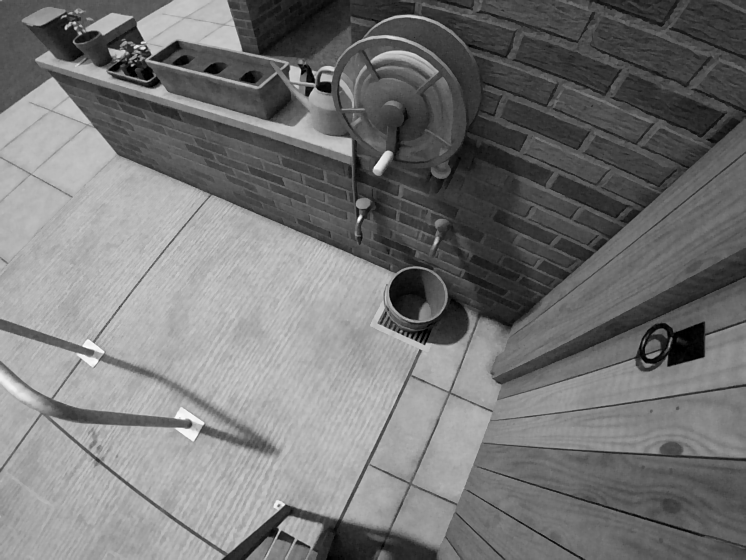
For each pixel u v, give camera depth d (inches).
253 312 64.19
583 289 37.48
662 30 18.07
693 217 21.82
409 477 52.38
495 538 32.36
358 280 68.07
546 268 45.61
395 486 51.67
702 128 21.51
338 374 59.75
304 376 59.30
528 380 46.44
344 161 44.95
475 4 22.18
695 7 16.27
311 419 56.04
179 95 49.38
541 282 48.92
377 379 59.64
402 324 59.46
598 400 27.35
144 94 50.54
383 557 46.70
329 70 37.45
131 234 71.20
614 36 19.75
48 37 50.12
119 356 58.72
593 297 32.44
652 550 15.18
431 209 46.65
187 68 45.19
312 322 63.85
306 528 48.20
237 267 68.36
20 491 46.72
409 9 24.54
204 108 47.75
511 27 22.49
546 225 38.81
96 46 50.83
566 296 42.01
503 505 34.71
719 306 18.19
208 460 51.87
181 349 60.15
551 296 47.95
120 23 62.17
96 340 59.80
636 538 16.55
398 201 48.44
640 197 29.20
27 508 45.69
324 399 57.68
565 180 32.15
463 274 57.50
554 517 25.01
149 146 69.02
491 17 22.50
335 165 47.48
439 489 51.61
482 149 33.98
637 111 23.10
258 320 63.53
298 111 47.44
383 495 50.98
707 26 16.68
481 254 50.22
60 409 29.19
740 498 12.27
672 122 22.35
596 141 26.98
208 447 52.82
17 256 67.50
